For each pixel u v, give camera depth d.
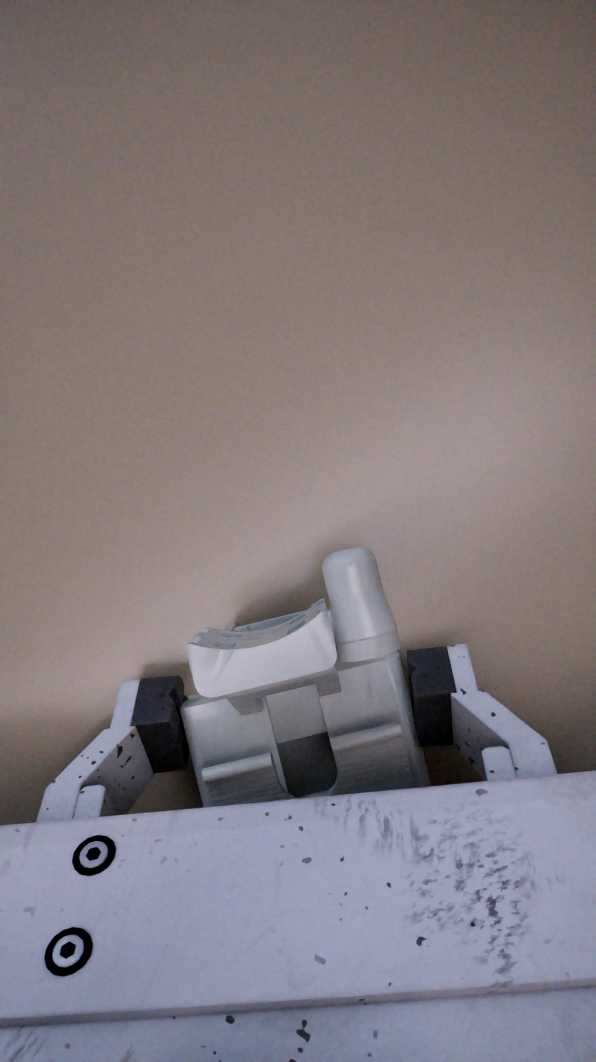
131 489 0.217
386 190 0.215
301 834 0.151
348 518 0.216
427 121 0.215
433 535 0.215
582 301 0.214
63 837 0.158
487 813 0.148
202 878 0.147
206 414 0.217
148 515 0.217
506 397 0.215
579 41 0.214
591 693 0.214
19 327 0.218
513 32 0.214
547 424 0.215
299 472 0.216
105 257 0.217
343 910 0.138
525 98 0.214
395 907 0.137
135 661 0.217
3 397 0.218
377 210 0.215
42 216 0.217
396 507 0.216
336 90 0.216
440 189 0.215
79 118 0.217
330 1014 0.127
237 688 0.150
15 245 0.218
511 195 0.215
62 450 0.218
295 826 0.152
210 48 0.216
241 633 0.174
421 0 0.215
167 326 0.217
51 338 0.218
